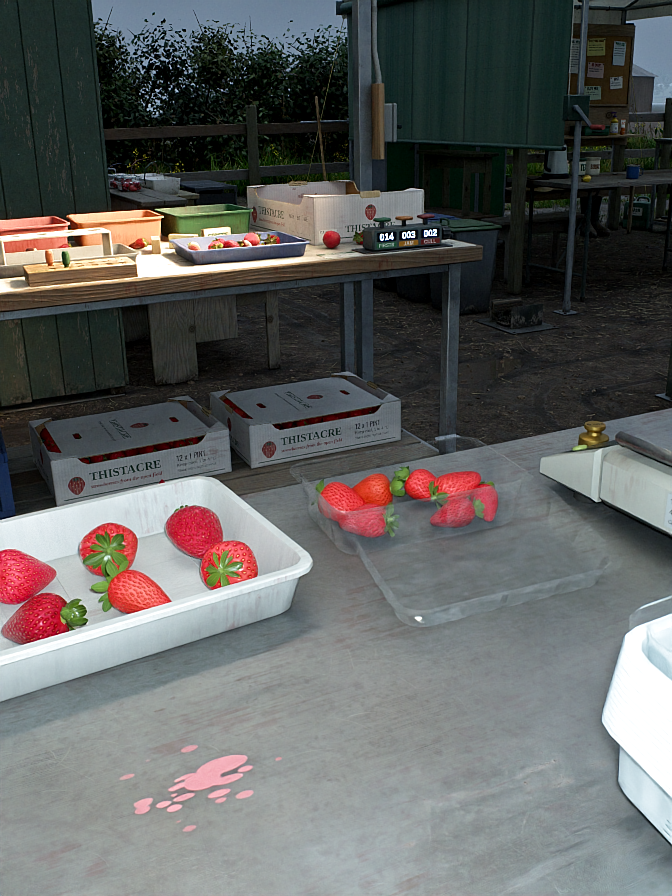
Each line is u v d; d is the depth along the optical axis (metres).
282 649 0.596
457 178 7.561
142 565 0.704
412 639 0.604
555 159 5.783
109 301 1.969
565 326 5.124
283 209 2.466
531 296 5.937
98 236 2.361
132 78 13.645
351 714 0.530
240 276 2.035
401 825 0.446
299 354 4.659
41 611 0.578
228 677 0.568
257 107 14.569
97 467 2.228
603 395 3.899
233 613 0.610
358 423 2.521
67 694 0.554
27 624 0.575
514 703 0.536
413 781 0.476
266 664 0.580
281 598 0.627
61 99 3.552
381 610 0.640
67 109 3.574
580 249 7.806
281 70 13.604
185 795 0.469
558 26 5.003
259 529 0.688
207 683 0.562
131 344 4.942
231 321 4.230
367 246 2.220
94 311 3.874
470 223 5.361
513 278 5.949
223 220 2.489
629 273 6.674
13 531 0.701
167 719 0.529
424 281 5.759
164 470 2.313
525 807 0.456
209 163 14.359
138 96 13.862
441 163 6.845
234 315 4.227
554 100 5.135
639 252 7.594
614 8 8.259
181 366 4.193
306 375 4.290
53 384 3.895
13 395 3.837
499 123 5.635
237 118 13.641
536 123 5.314
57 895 0.409
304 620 0.630
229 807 0.461
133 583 0.620
